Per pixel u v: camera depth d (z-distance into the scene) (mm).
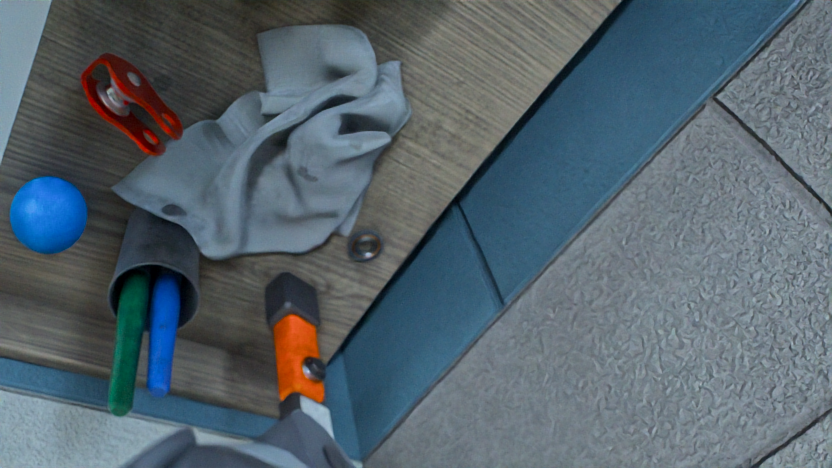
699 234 394
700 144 400
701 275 389
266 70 409
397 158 504
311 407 500
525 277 533
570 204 501
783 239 341
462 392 577
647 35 453
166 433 563
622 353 435
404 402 653
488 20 412
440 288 637
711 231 386
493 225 583
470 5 399
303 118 418
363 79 406
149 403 568
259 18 375
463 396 575
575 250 489
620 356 436
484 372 556
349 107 412
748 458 345
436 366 617
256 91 415
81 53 360
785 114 345
